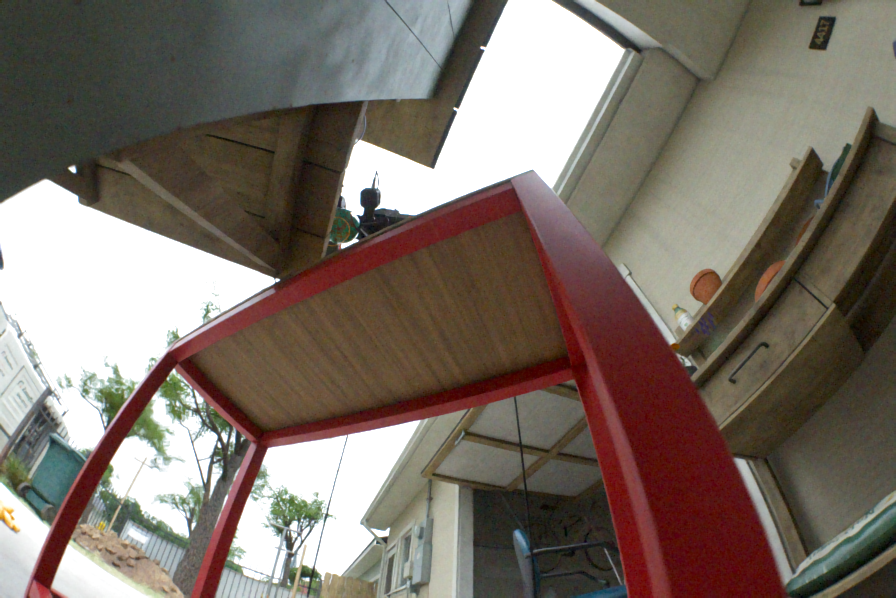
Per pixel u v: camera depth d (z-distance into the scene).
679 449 0.100
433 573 3.209
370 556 8.072
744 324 0.664
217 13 0.094
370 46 0.315
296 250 0.586
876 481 0.389
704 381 0.775
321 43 0.209
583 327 0.171
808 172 0.768
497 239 0.488
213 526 4.154
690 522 0.079
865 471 0.442
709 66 1.434
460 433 2.881
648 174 2.083
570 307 0.194
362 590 5.159
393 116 1.365
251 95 0.162
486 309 0.560
